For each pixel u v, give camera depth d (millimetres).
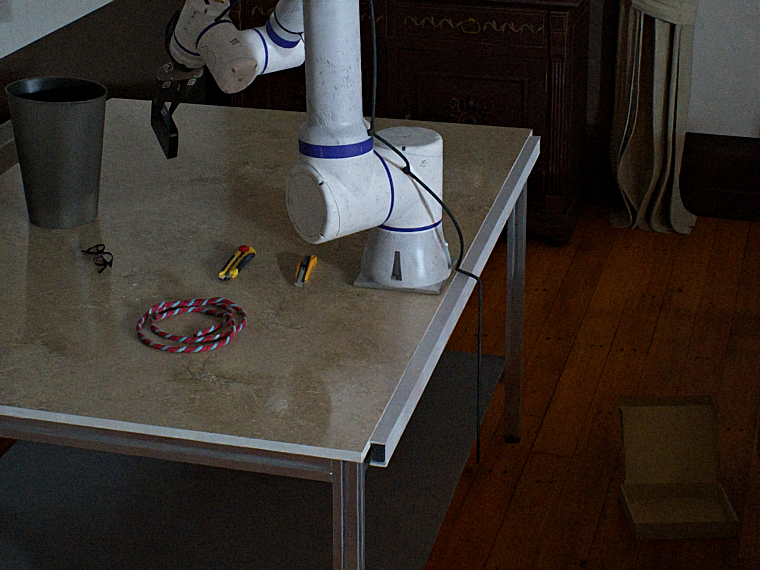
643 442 4452
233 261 3594
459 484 4524
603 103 6550
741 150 6412
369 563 3698
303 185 3323
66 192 3801
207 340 3218
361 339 3228
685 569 4109
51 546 3779
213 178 4170
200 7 3631
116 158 4333
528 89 6082
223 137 4500
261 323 3306
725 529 4241
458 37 6113
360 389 3018
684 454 4445
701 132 6456
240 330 3275
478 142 4434
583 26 6285
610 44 6481
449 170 4212
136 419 2913
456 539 4254
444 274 3487
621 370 5198
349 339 3229
